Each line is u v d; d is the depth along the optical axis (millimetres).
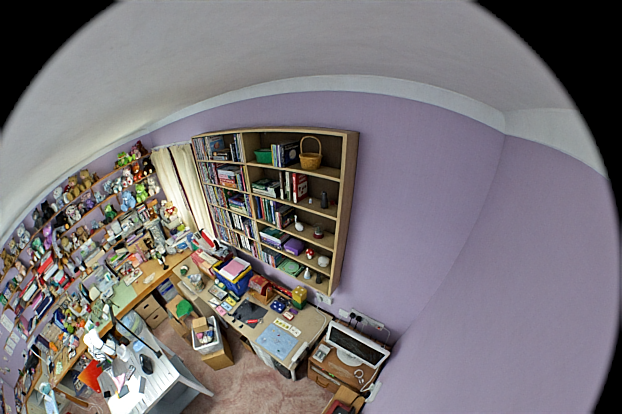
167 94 471
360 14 91
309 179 1074
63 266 1356
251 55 289
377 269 1188
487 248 452
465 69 146
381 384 1093
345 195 896
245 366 2161
